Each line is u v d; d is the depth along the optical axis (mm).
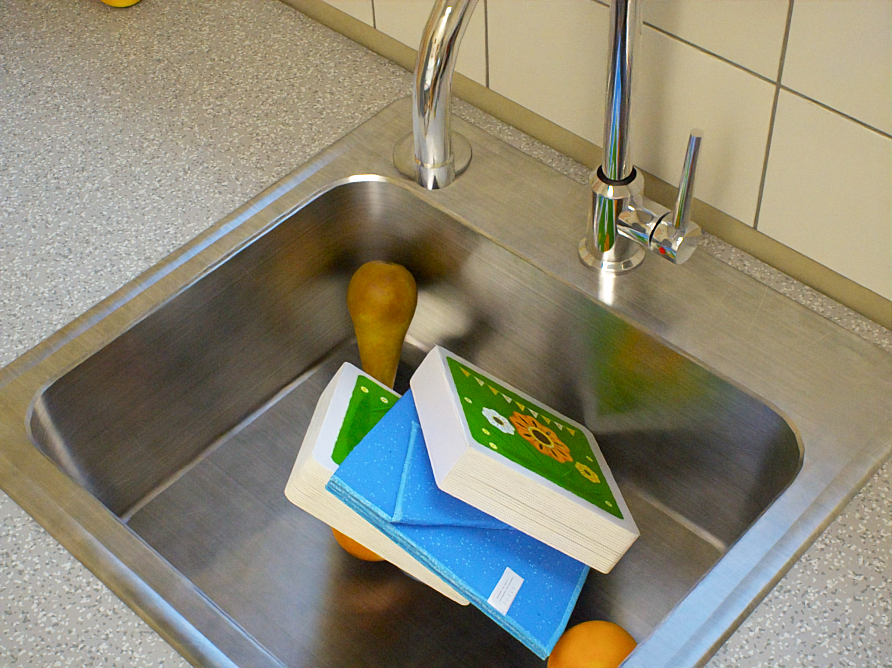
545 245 1118
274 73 1292
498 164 1188
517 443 1038
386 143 1213
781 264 1100
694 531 1132
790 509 935
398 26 1268
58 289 1110
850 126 966
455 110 1244
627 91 980
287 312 1211
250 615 1096
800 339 1038
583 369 1131
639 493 1159
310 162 1197
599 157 1182
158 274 1112
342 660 1066
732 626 876
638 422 1117
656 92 1082
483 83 1228
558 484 1019
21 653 887
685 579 1102
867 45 918
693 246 1045
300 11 1375
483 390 1091
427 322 1259
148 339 1098
